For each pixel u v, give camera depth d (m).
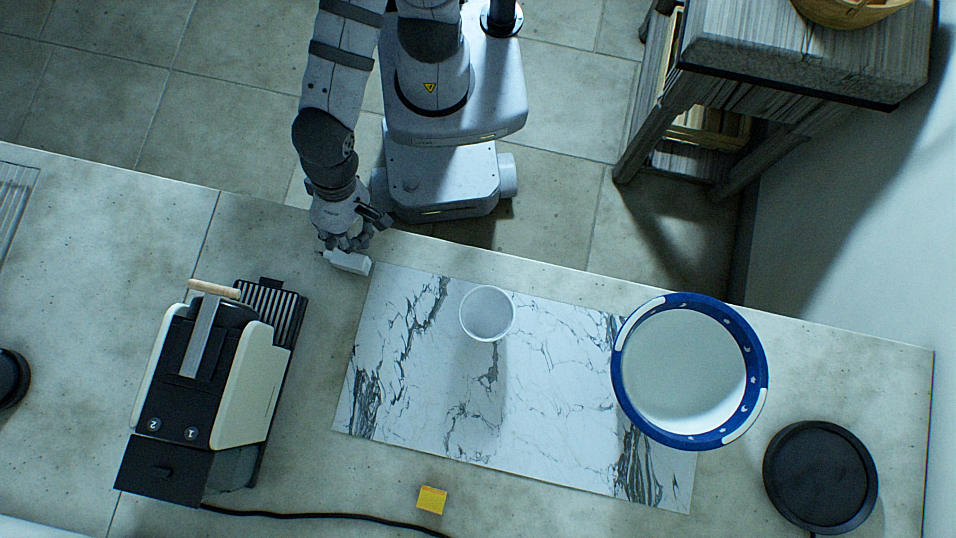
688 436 0.910
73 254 1.043
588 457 0.978
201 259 1.043
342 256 0.994
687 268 1.981
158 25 2.149
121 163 2.040
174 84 2.103
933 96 1.174
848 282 1.315
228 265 1.041
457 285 1.035
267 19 2.157
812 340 1.022
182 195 1.066
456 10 0.965
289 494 0.965
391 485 0.969
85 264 1.039
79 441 0.979
